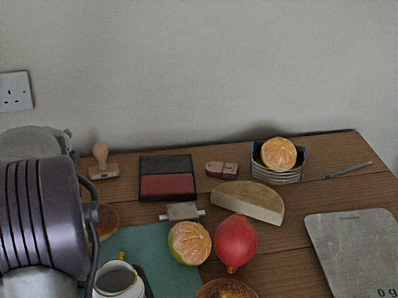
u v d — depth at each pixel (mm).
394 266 723
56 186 295
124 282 659
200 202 893
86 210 328
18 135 370
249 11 929
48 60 910
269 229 830
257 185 890
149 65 956
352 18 974
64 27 881
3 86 910
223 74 996
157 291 712
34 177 299
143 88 981
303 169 942
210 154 1027
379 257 742
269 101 1051
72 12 868
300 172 971
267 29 957
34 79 926
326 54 1011
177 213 821
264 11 934
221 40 953
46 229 286
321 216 830
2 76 898
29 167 307
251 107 1052
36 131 380
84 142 1026
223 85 1010
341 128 1128
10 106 936
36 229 285
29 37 878
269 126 1088
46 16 862
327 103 1081
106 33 903
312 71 1028
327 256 748
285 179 952
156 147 1065
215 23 931
